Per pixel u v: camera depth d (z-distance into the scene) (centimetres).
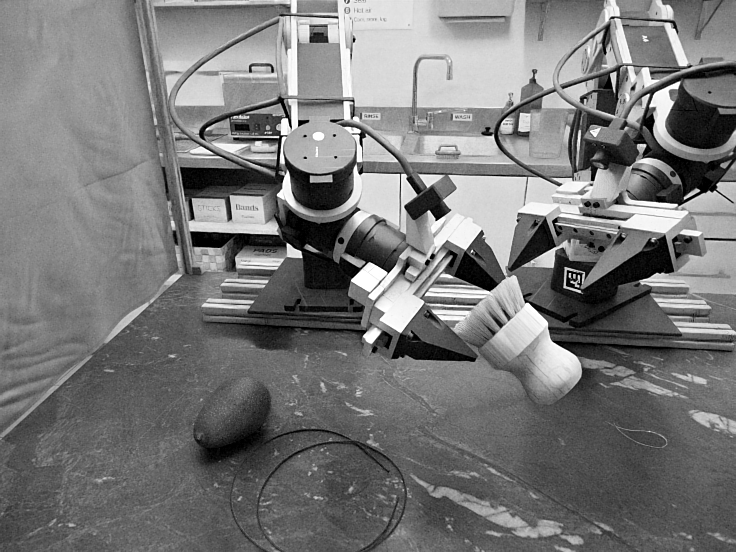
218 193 200.4
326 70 59.4
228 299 88.0
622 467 56.8
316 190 42.0
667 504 52.2
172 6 200.3
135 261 89.9
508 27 204.7
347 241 48.2
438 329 43.9
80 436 62.0
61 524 50.7
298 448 59.9
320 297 84.8
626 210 46.5
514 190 167.1
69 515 51.6
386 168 170.0
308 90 58.1
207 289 98.7
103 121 79.8
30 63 64.6
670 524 50.1
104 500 53.3
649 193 48.7
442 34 209.0
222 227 192.8
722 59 46.3
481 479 55.4
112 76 81.3
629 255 42.7
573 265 82.0
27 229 65.9
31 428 63.4
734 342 79.9
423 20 207.9
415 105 213.3
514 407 66.2
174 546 48.4
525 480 55.2
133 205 88.1
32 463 58.1
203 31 221.5
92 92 77.1
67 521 51.0
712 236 164.4
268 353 78.2
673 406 66.1
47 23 68.2
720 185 157.9
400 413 65.3
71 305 73.9
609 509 51.7
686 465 57.0
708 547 47.8
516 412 65.3
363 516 51.2
